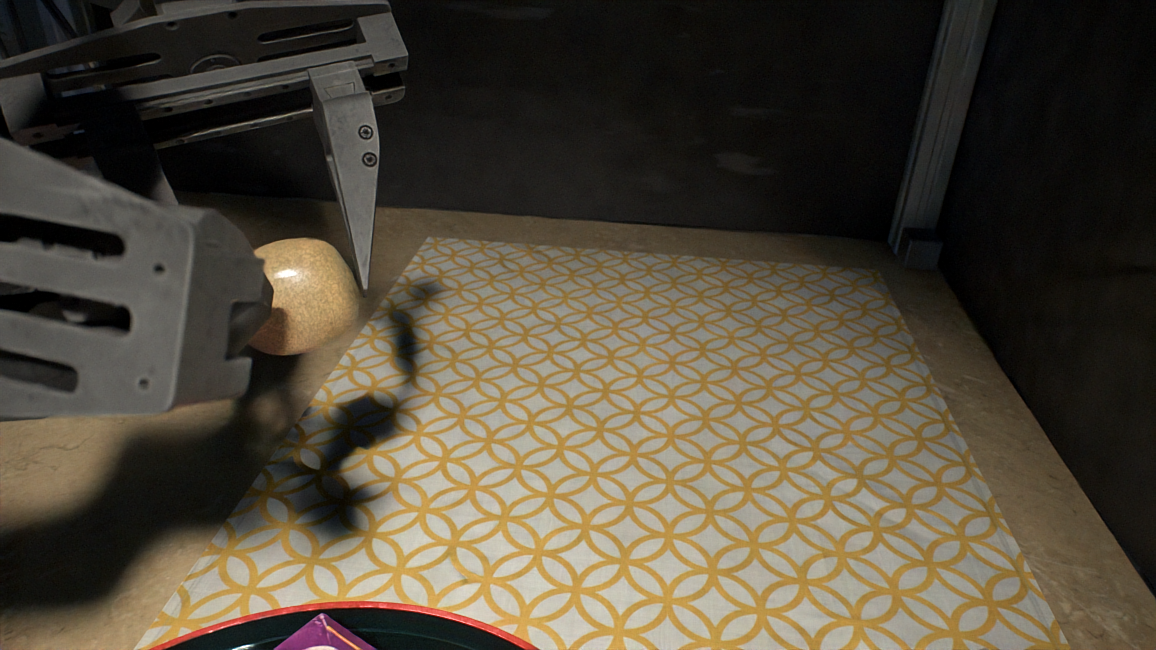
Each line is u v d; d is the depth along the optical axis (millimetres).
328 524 553
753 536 554
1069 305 653
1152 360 541
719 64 946
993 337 793
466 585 509
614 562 529
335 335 335
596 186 1036
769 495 591
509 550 536
